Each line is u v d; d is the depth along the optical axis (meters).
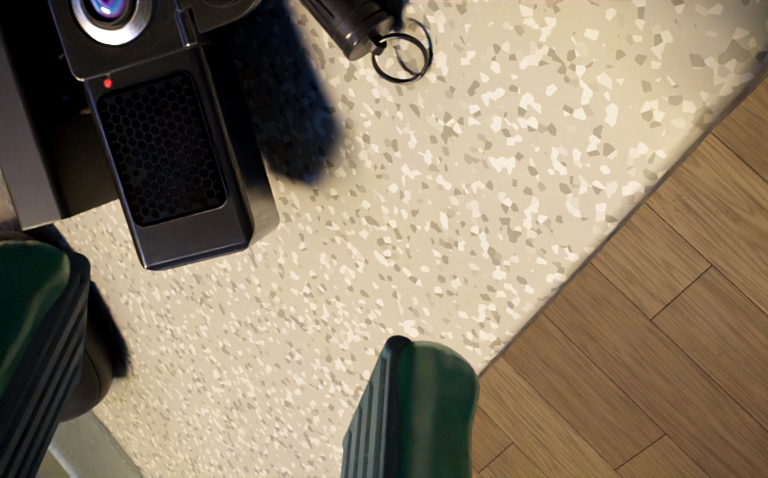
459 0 0.192
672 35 0.166
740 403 1.344
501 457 1.759
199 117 0.212
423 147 0.218
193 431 0.373
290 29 0.229
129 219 0.222
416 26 0.203
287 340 0.296
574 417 1.580
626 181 0.186
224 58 0.224
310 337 0.287
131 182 0.219
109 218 0.335
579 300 1.450
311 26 0.223
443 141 0.213
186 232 0.220
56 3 0.212
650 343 1.399
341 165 0.240
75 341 0.118
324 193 0.250
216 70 0.217
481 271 0.225
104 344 0.377
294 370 0.302
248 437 0.345
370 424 0.119
